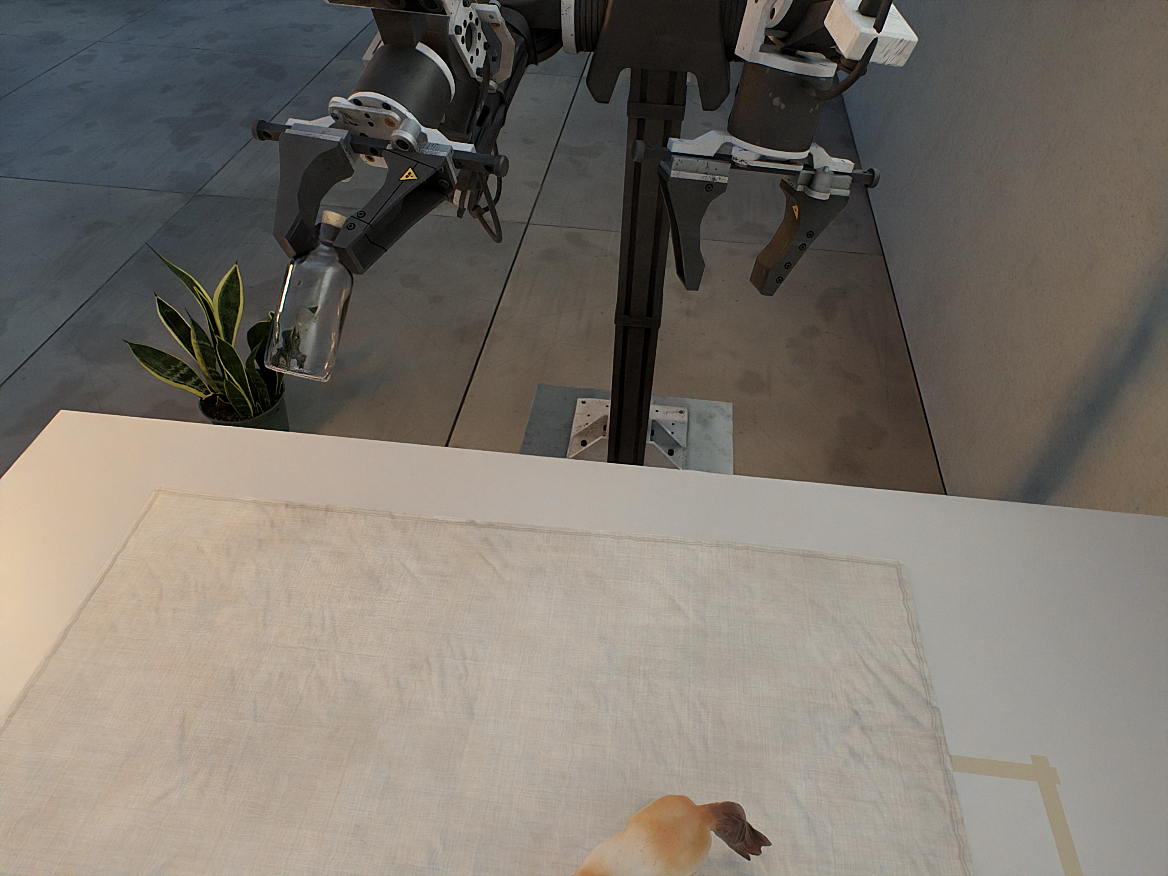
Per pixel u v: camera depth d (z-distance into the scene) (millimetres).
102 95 3437
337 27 4134
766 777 631
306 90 3527
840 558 788
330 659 696
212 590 745
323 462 867
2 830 590
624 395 1141
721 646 714
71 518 804
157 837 589
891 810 614
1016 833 605
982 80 1925
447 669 692
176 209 2751
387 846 588
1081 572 783
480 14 524
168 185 2872
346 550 782
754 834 555
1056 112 1526
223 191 2849
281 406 1881
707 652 709
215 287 2418
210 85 3543
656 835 478
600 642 714
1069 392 1355
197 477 847
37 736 641
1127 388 1192
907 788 627
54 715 654
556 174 3002
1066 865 589
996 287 1709
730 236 2703
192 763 628
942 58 2225
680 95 821
